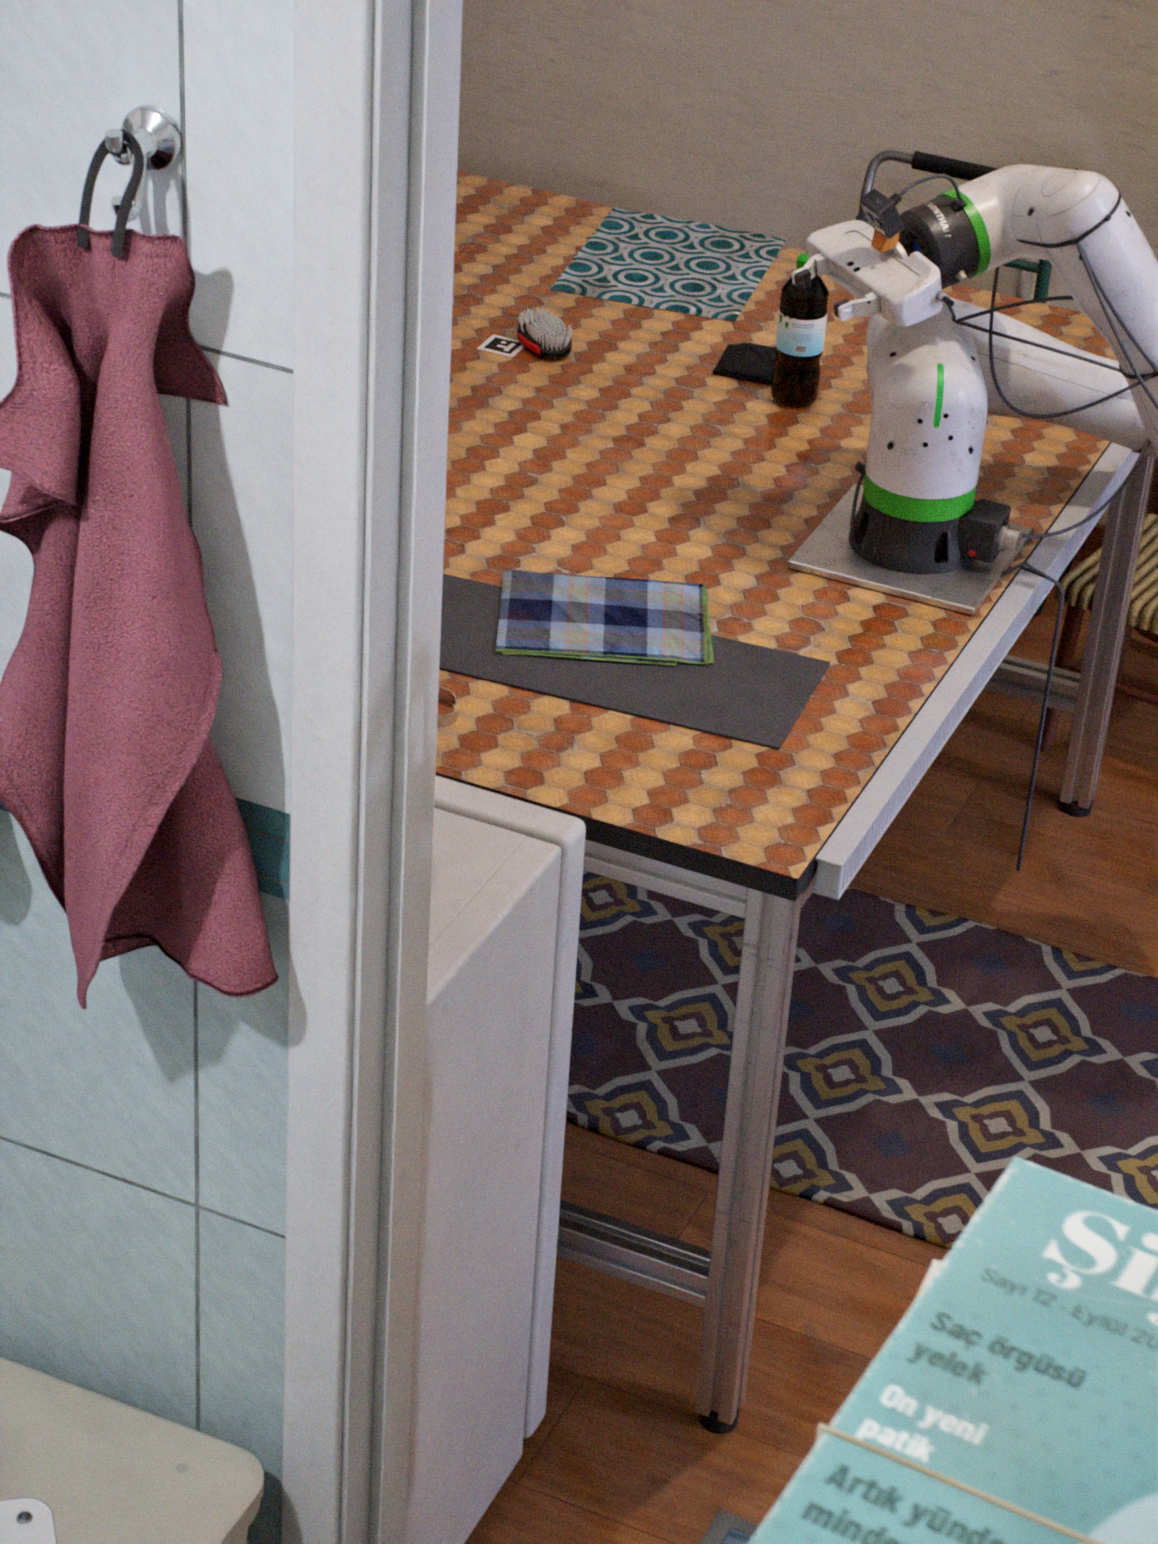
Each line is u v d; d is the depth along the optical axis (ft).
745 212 17.810
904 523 12.020
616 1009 13.905
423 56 6.795
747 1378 11.696
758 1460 11.594
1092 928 14.732
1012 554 12.281
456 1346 10.298
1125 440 12.591
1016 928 14.689
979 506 12.118
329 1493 8.904
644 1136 13.133
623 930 14.435
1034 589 12.142
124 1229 8.794
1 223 7.299
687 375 13.605
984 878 15.037
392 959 8.090
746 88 17.450
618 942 14.350
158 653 7.194
